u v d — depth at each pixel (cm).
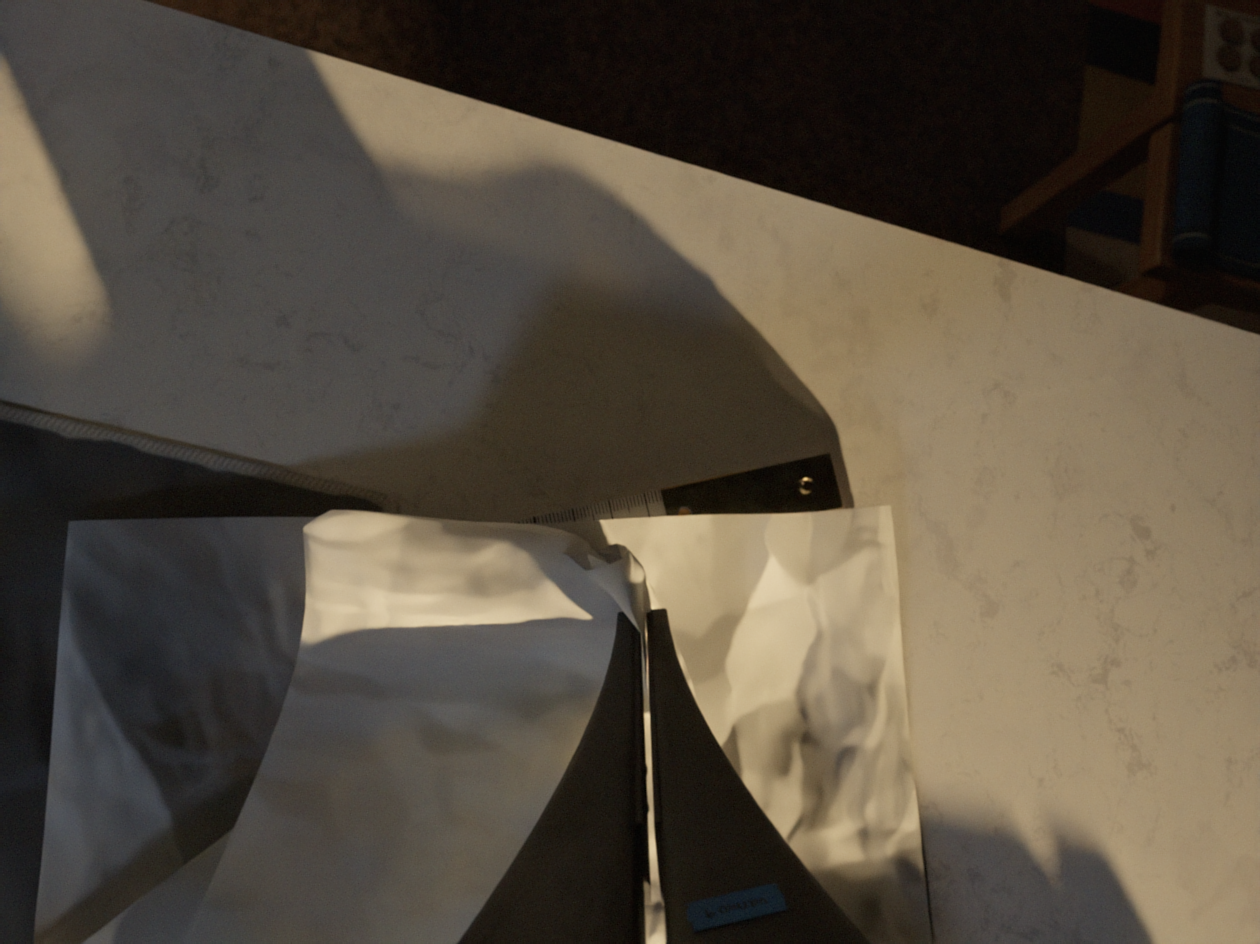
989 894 25.8
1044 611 27.3
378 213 25.7
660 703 17.1
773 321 27.2
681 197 27.3
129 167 24.8
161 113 25.1
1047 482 27.9
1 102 24.5
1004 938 25.7
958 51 133.6
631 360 26.3
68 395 23.8
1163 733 27.4
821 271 27.7
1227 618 28.2
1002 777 26.4
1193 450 28.9
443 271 25.8
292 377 24.7
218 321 24.6
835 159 128.0
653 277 26.8
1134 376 28.9
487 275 26.0
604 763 15.6
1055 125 134.5
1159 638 27.8
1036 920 25.9
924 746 26.1
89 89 24.9
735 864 13.2
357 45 119.1
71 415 23.7
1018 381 28.2
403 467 24.9
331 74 26.1
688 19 127.3
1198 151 80.7
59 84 24.8
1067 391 28.4
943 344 28.0
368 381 25.0
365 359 25.1
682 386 26.5
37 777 22.3
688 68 126.3
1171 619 27.9
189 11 116.2
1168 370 29.1
